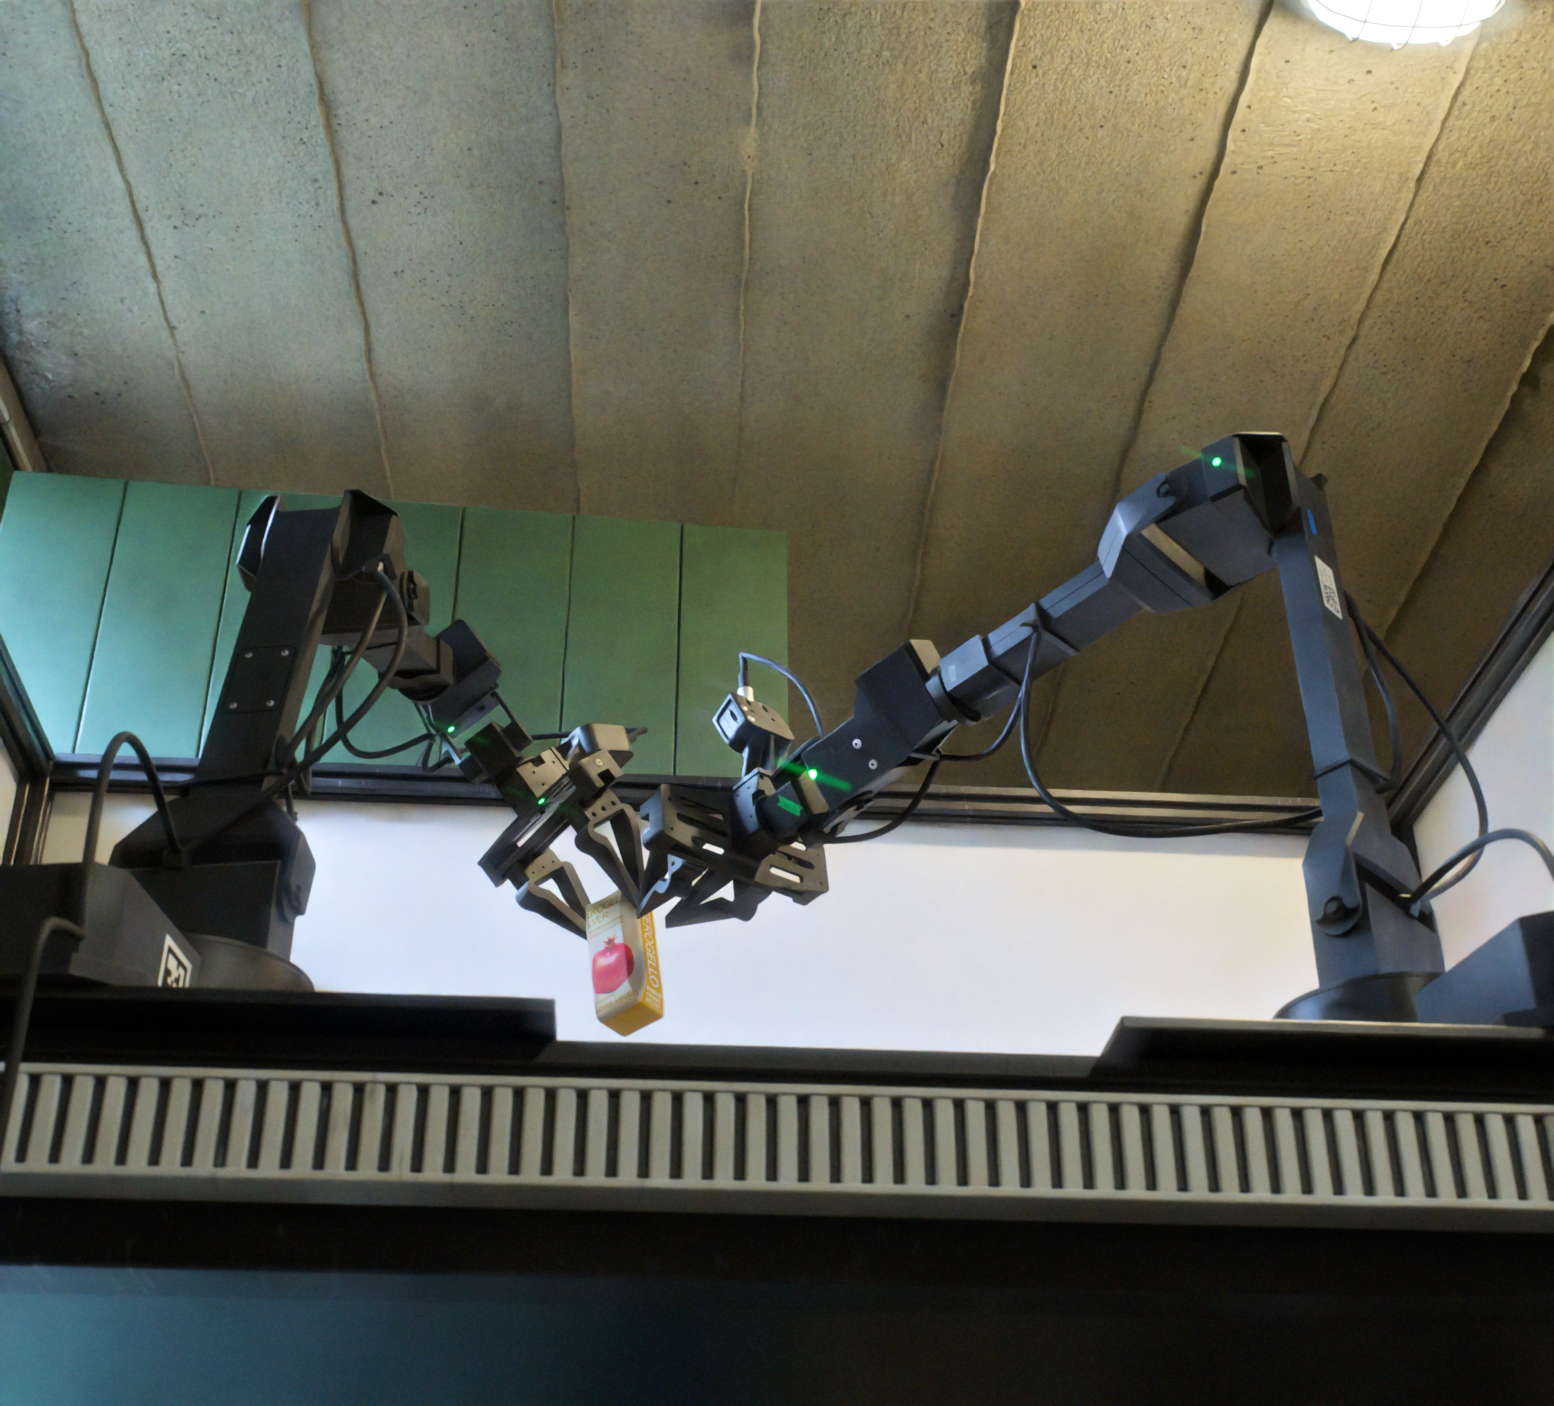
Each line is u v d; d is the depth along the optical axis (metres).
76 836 2.136
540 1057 0.885
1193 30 2.114
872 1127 0.837
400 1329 1.074
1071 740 3.334
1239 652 3.108
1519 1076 0.913
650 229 2.353
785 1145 0.830
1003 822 2.213
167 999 0.856
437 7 2.092
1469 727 2.048
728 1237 0.850
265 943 1.049
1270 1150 0.846
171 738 2.291
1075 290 2.443
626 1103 0.834
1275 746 3.348
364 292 2.449
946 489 2.774
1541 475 2.741
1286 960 2.162
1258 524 1.250
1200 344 2.521
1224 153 2.252
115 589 2.376
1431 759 2.096
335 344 2.525
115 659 2.331
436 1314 1.049
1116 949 2.154
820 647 3.105
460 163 2.273
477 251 2.390
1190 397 2.606
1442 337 2.506
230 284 2.436
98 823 0.884
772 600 2.484
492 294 2.451
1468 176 2.281
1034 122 2.221
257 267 2.411
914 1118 0.839
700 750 2.369
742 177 2.283
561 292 2.448
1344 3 1.979
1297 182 2.291
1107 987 2.132
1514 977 0.923
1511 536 2.859
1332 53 2.137
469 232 2.364
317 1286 0.850
